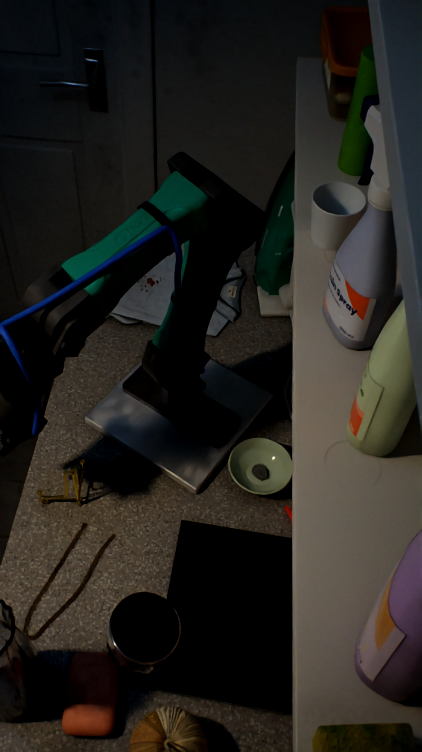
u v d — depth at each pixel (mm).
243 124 1626
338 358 730
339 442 664
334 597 570
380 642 470
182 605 957
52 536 1025
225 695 889
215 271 929
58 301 787
